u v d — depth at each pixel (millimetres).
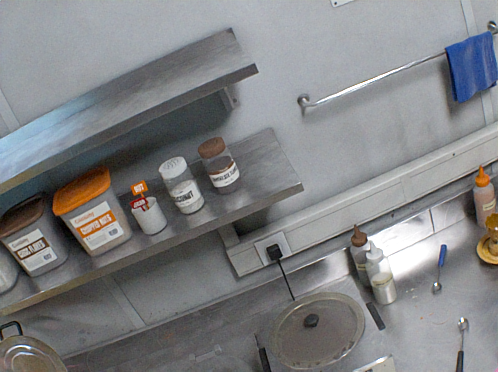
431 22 1227
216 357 1380
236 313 1519
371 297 1406
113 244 1141
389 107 1318
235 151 1290
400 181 1373
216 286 1483
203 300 1499
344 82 1267
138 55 1152
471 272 1319
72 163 1241
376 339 1106
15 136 1169
